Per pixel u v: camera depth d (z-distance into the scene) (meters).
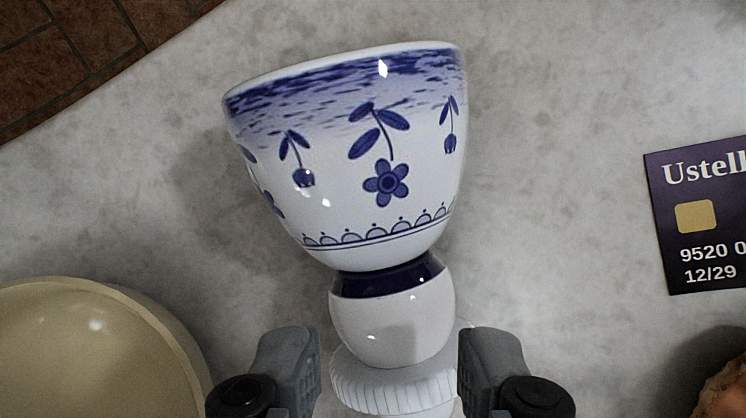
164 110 0.188
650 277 0.172
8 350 0.186
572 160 0.172
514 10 0.172
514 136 0.174
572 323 0.176
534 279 0.176
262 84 0.110
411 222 0.123
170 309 0.192
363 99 0.107
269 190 0.124
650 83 0.168
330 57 0.105
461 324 0.160
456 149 0.125
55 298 0.178
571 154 0.172
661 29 0.167
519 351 0.098
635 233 0.171
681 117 0.168
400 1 0.176
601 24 0.169
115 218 0.193
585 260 0.174
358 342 0.138
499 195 0.176
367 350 0.137
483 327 0.105
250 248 0.187
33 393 0.190
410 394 0.130
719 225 0.167
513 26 0.172
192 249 0.190
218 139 0.186
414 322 0.133
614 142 0.171
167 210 0.190
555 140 0.173
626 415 0.175
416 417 0.144
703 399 0.157
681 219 0.168
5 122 1.195
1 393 0.188
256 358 0.097
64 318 0.185
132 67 0.189
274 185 0.121
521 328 0.178
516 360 0.094
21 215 0.197
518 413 0.078
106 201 0.193
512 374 0.088
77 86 1.174
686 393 0.173
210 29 0.184
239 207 0.187
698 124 0.167
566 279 0.175
